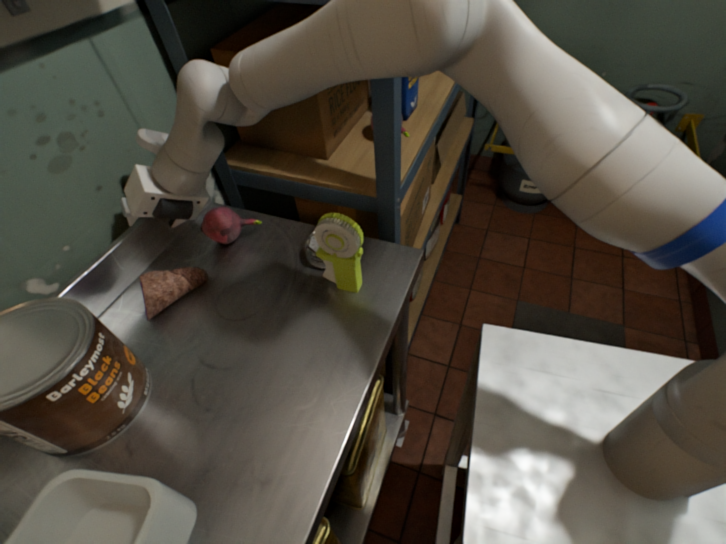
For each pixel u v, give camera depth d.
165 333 0.669
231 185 0.922
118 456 0.544
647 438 0.460
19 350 0.484
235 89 0.480
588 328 1.645
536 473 0.542
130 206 0.651
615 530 0.499
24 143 0.572
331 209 1.005
